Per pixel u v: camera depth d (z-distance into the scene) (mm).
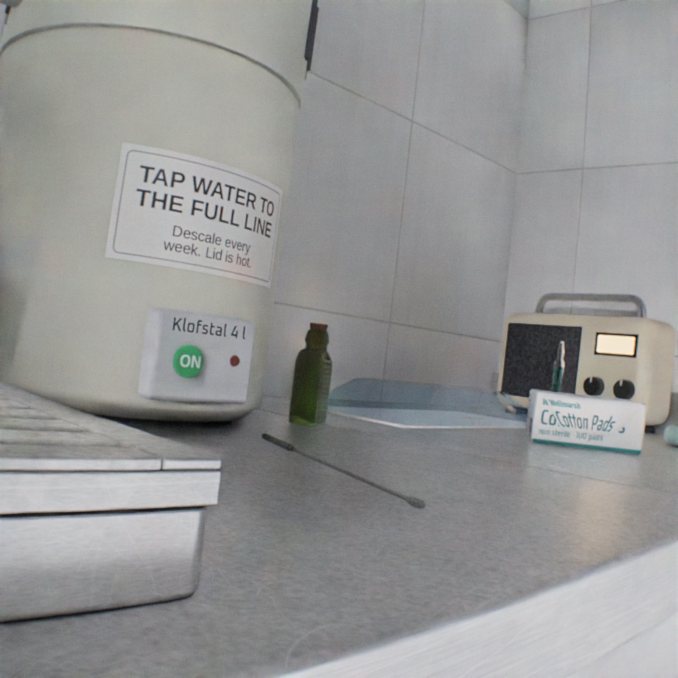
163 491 155
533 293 1236
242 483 313
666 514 340
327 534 242
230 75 460
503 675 192
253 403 510
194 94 446
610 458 585
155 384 425
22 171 434
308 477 349
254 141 478
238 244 473
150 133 434
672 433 767
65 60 433
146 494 152
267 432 511
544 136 1253
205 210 452
